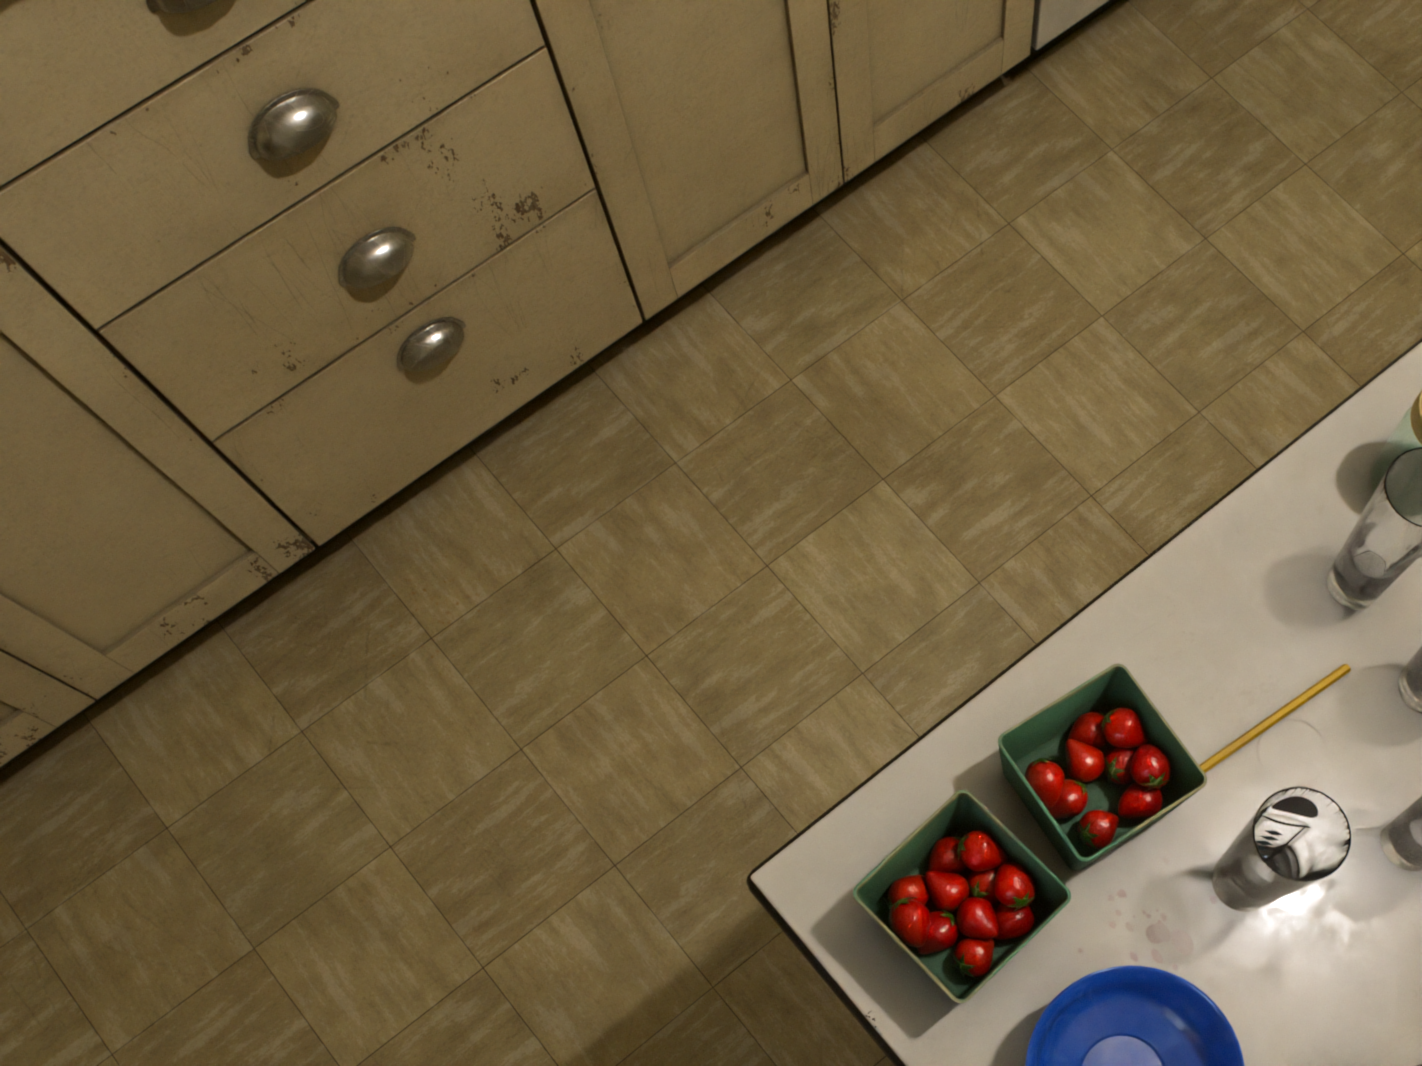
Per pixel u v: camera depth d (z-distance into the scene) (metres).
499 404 1.671
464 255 1.437
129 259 1.175
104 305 1.194
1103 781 0.893
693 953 1.629
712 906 1.644
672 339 1.852
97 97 1.048
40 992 1.610
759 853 1.662
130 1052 1.592
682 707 1.712
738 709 1.711
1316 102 1.965
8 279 1.115
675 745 1.698
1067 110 1.958
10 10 0.960
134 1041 1.596
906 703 1.715
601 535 1.774
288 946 1.627
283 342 1.363
